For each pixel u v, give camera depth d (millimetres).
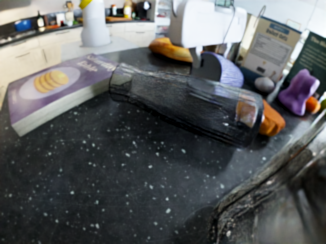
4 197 88
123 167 144
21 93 181
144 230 100
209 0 3860
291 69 407
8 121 163
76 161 140
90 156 148
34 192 103
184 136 187
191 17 165
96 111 205
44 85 204
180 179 140
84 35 549
